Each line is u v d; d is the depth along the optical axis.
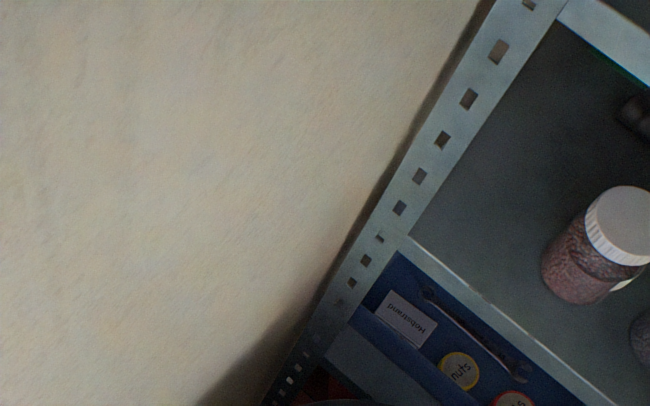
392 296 1.075
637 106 0.840
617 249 0.704
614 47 0.532
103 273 0.376
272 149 0.446
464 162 0.835
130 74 0.266
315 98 0.442
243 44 0.319
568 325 0.783
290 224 0.616
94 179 0.300
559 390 1.088
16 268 0.301
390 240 0.819
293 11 0.335
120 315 0.442
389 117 0.624
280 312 0.890
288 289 0.823
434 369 1.028
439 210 0.814
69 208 0.300
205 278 0.530
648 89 0.884
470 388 1.061
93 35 0.234
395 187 0.761
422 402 1.071
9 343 0.347
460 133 0.665
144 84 0.278
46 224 0.295
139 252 0.394
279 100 0.398
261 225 0.547
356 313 1.065
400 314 1.068
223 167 0.403
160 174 0.346
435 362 1.088
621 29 0.521
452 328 1.106
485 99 0.625
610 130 0.862
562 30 0.902
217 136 0.367
